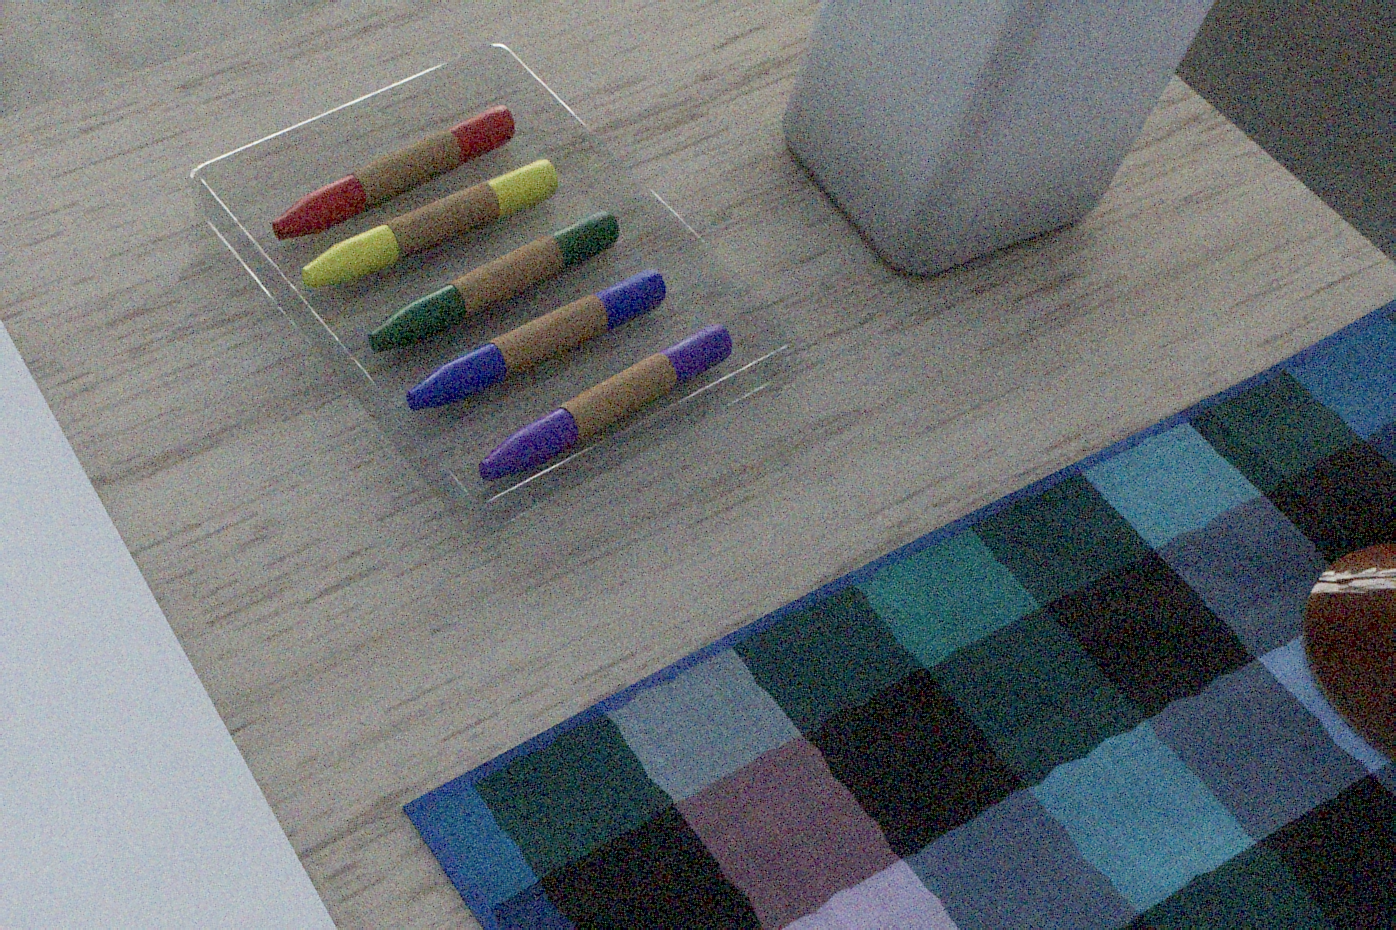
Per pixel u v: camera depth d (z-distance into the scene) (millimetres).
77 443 388
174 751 343
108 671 352
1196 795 353
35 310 408
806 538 383
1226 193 445
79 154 434
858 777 351
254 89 449
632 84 456
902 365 410
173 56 1873
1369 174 1861
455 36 463
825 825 345
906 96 389
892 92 393
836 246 429
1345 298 428
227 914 326
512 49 461
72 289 412
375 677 360
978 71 365
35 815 335
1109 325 420
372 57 457
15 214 423
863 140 411
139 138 438
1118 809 350
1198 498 392
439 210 409
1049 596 376
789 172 442
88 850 332
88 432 390
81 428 390
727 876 339
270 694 357
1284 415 405
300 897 329
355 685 359
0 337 396
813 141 430
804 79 423
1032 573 379
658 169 441
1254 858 344
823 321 416
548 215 431
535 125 447
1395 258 1797
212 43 1886
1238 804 352
